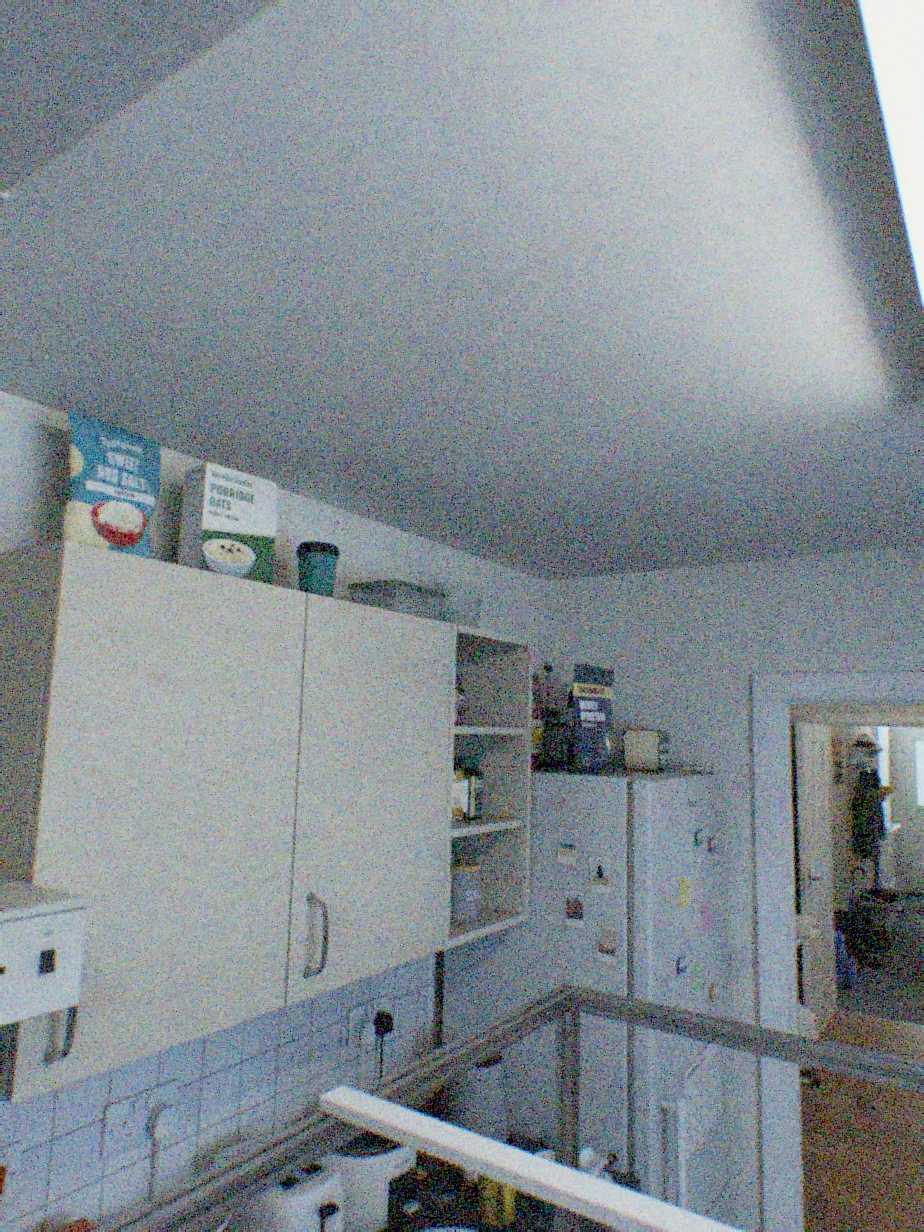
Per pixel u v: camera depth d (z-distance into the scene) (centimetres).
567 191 81.3
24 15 55.6
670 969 197.6
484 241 89.9
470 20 62.0
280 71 67.3
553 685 283.2
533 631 280.6
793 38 62.9
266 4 54.3
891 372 119.4
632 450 154.8
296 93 69.6
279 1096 174.2
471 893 193.4
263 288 100.7
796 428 141.8
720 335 109.6
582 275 96.1
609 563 257.8
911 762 1044.0
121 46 58.0
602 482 175.0
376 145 75.5
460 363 119.9
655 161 76.7
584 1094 192.9
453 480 176.2
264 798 135.3
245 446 158.0
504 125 72.6
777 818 235.2
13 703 110.9
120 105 63.5
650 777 210.5
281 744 139.0
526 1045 203.0
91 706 110.7
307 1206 139.6
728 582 253.0
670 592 263.3
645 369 120.4
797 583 241.3
